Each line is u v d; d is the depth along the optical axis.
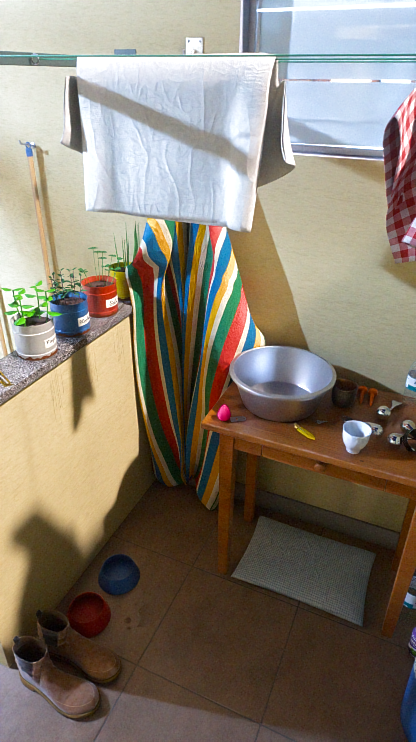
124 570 2.094
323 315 1.858
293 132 1.703
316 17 1.532
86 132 1.331
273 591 2.025
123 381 2.059
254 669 1.760
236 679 1.730
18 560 1.674
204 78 1.156
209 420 1.690
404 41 1.472
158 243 1.801
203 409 2.112
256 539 2.186
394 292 1.716
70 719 1.619
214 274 1.796
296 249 1.786
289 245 1.790
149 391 2.193
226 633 1.871
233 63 1.126
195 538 2.252
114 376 1.985
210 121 1.199
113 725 1.606
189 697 1.679
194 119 1.207
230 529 1.978
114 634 1.864
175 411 2.212
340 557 2.093
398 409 1.757
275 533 2.205
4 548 1.594
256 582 2.017
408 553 1.643
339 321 1.843
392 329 1.776
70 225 2.137
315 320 1.879
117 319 1.887
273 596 2.006
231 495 1.870
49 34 1.798
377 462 1.515
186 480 2.390
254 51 1.631
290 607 1.965
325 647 1.830
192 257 1.840
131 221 2.008
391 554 2.187
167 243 1.815
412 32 1.455
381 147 1.618
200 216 1.319
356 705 1.663
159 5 1.609
